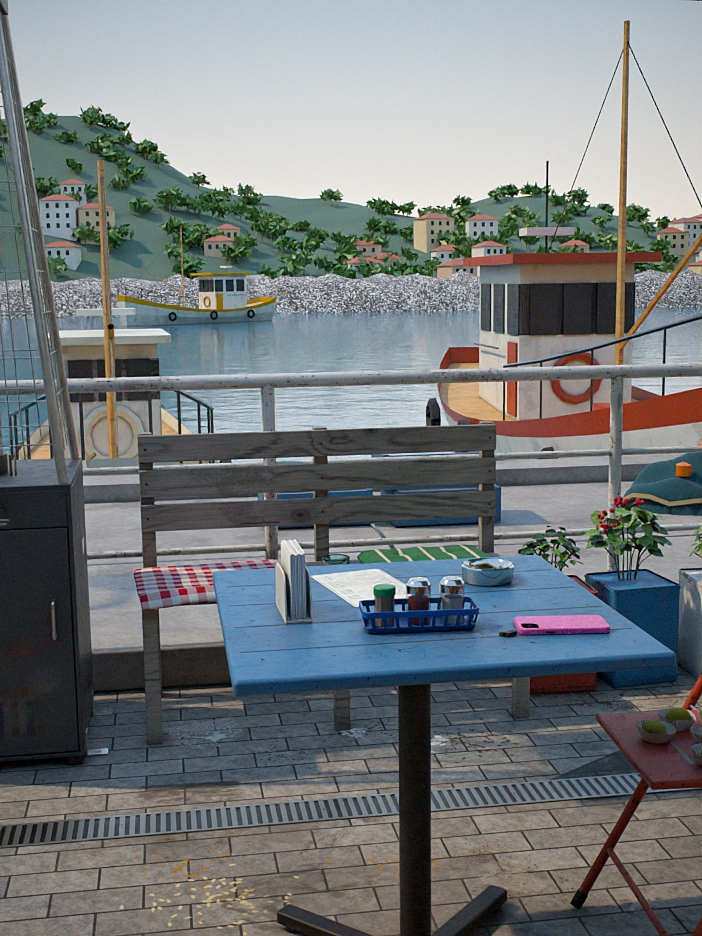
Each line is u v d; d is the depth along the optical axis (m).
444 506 3.856
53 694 3.238
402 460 3.991
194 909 2.525
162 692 3.868
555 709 3.668
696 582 3.902
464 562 2.338
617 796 3.047
